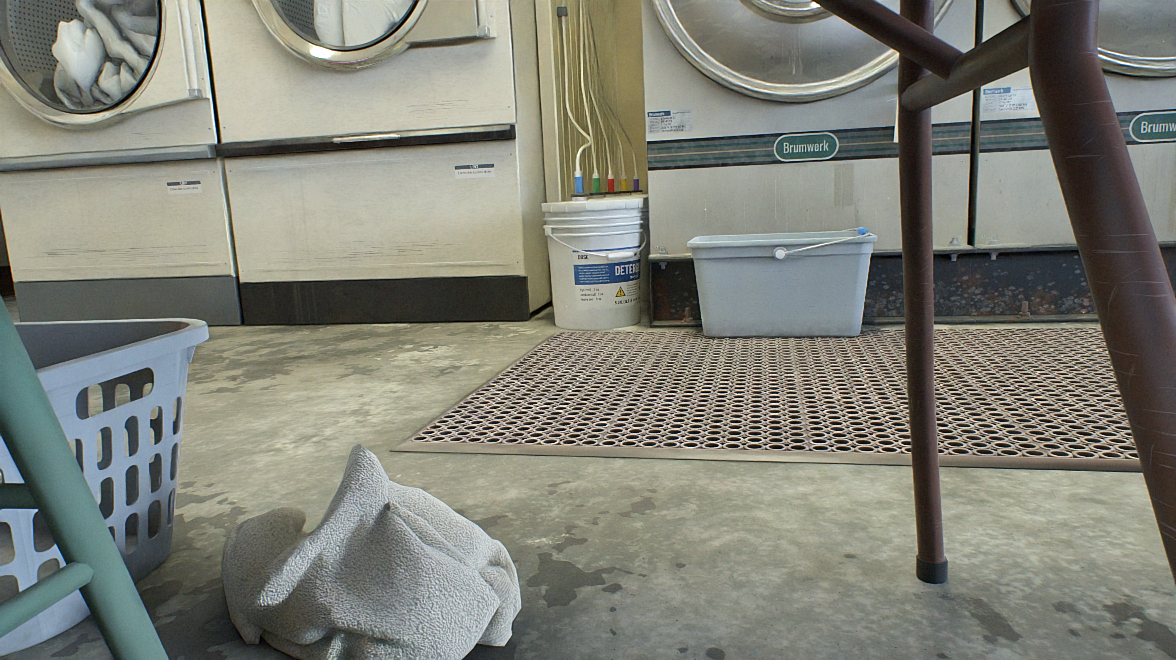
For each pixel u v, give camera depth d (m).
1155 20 1.965
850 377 1.586
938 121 2.127
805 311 1.980
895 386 1.490
